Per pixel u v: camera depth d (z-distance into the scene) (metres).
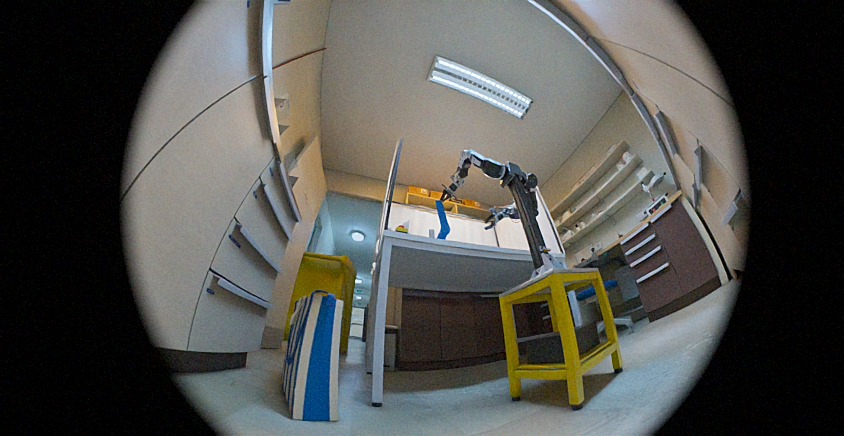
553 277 0.533
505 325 0.672
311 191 1.904
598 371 0.462
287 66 0.980
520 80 1.749
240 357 0.406
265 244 0.639
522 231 1.937
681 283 0.590
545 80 1.709
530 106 1.926
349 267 2.411
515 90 1.776
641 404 0.126
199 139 0.222
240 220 0.453
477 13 1.226
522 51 1.488
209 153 0.268
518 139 2.374
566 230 2.419
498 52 1.527
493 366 1.278
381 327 0.679
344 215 3.615
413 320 1.518
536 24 1.234
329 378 0.364
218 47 0.165
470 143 2.443
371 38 1.390
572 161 2.481
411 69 1.687
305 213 1.814
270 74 0.391
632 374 0.281
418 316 1.555
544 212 1.695
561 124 2.139
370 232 4.123
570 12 0.251
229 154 0.349
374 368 0.563
